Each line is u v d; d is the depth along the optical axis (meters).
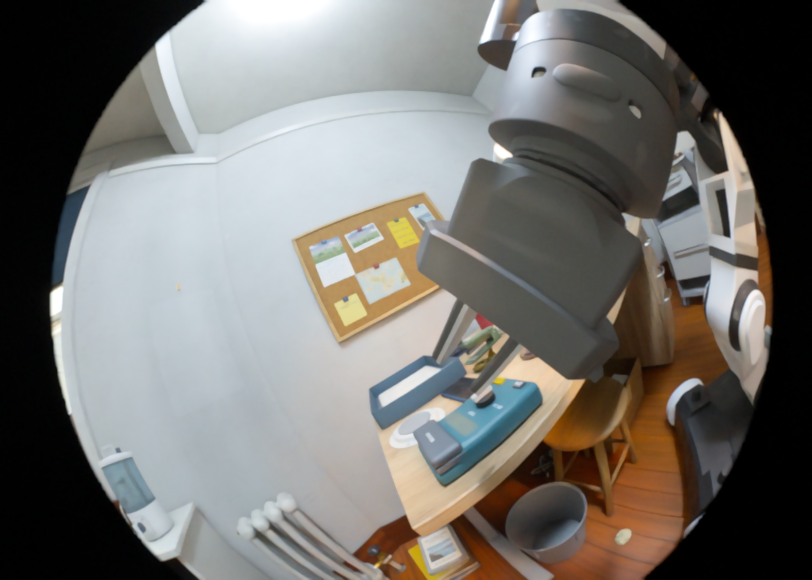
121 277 0.284
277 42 0.480
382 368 0.813
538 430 0.190
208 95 0.510
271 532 0.273
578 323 0.066
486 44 0.052
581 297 0.064
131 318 0.307
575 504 0.320
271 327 0.735
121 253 0.287
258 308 0.736
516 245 0.077
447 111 1.482
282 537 0.300
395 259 0.930
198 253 0.632
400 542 0.572
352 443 0.702
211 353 0.554
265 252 0.797
